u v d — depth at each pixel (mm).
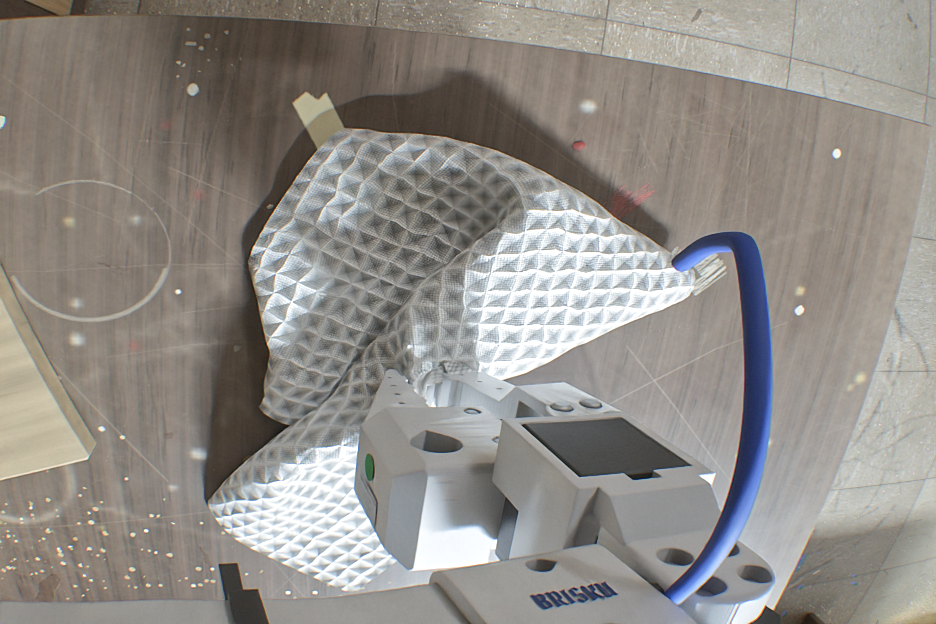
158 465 290
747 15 1019
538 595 105
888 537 1474
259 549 308
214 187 260
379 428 190
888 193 319
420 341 254
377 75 258
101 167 248
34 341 257
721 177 298
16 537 287
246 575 316
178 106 247
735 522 90
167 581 309
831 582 1480
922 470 1421
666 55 1017
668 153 290
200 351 278
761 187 304
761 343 92
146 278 265
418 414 196
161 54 240
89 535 294
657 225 300
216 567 311
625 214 295
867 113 303
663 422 332
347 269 272
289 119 257
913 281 1243
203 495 298
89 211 252
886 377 1301
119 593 306
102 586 303
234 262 270
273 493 272
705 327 320
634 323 312
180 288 269
